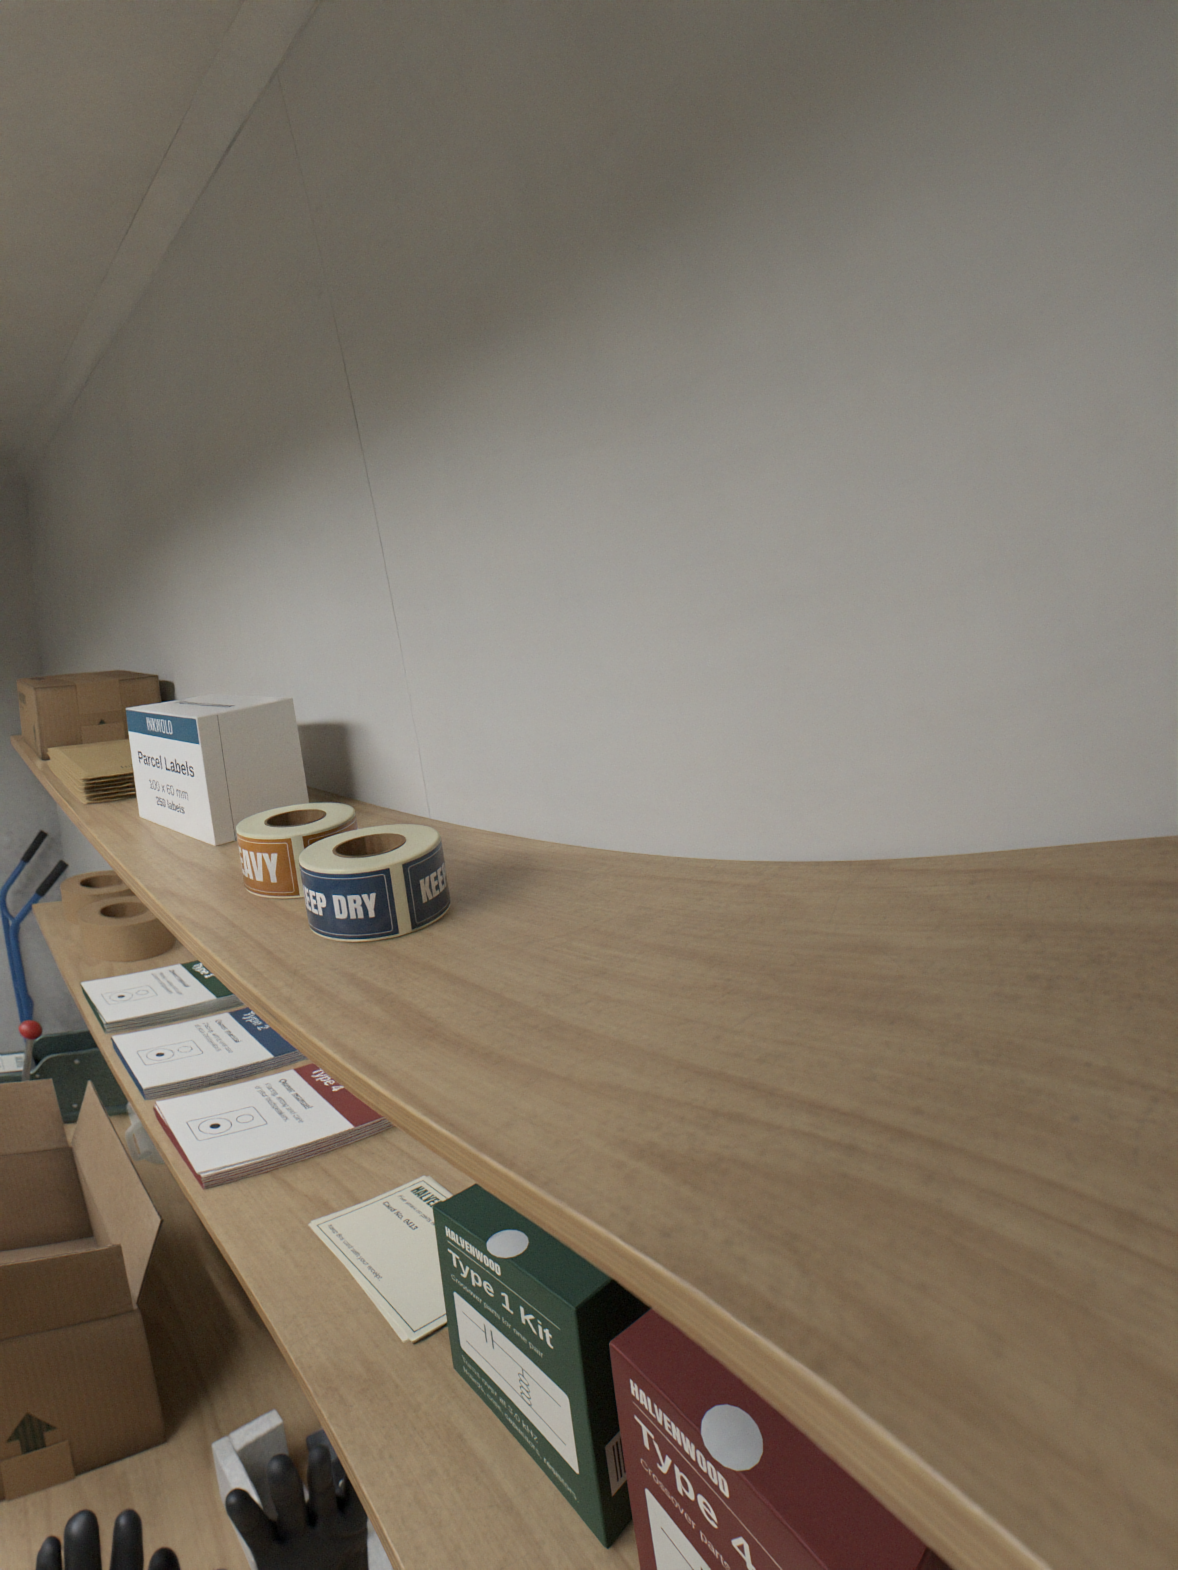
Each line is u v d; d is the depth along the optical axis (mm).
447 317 574
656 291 391
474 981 222
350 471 686
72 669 1892
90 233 1286
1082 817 104
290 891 376
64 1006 1708
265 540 842
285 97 873
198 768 554
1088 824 100
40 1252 358
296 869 384
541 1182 82
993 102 214
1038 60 193
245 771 560
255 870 395
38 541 2493
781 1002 122
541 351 475
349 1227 216
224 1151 323
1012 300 202
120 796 709
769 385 315
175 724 599
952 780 166
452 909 311
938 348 233
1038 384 186
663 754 322
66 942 881
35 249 1310
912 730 195
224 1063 485
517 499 479
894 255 259
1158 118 141
